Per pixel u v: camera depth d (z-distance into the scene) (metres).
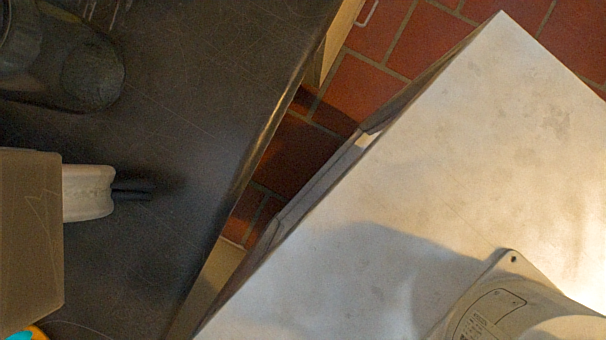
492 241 0.297
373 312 0.297
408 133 0.300
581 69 1.095
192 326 0.587
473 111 0.299
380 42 1.108
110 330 0.299
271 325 0.298
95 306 0.300
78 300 0.300
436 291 0.296
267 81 0.301
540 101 0.299
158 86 0.303
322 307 0.298
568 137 0.297
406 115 0.300
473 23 1.106
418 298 0.297
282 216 0.963
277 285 0.299
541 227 0.296
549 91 0.299
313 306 0.298
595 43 1.096
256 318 0.299
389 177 0.299
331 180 0.952
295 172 1.104
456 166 0.299
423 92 0.301
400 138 0.300
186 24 0.304
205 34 0.303
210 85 0.302
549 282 0.290
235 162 0.300
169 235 0.300
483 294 0.280
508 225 0.297
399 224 0.298
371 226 0.299
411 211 0.298
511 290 0.269
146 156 0.302
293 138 1.106
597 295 0.294
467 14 1.105
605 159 0.297
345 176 0.300
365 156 0.300
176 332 0.552
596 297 0.294
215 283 0.782
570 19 1.099
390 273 0.298
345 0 0.613
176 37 0.304
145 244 0.300
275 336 0.298
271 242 0.719
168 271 0.299
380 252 0.298
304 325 0.298
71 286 0.300
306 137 1.105
